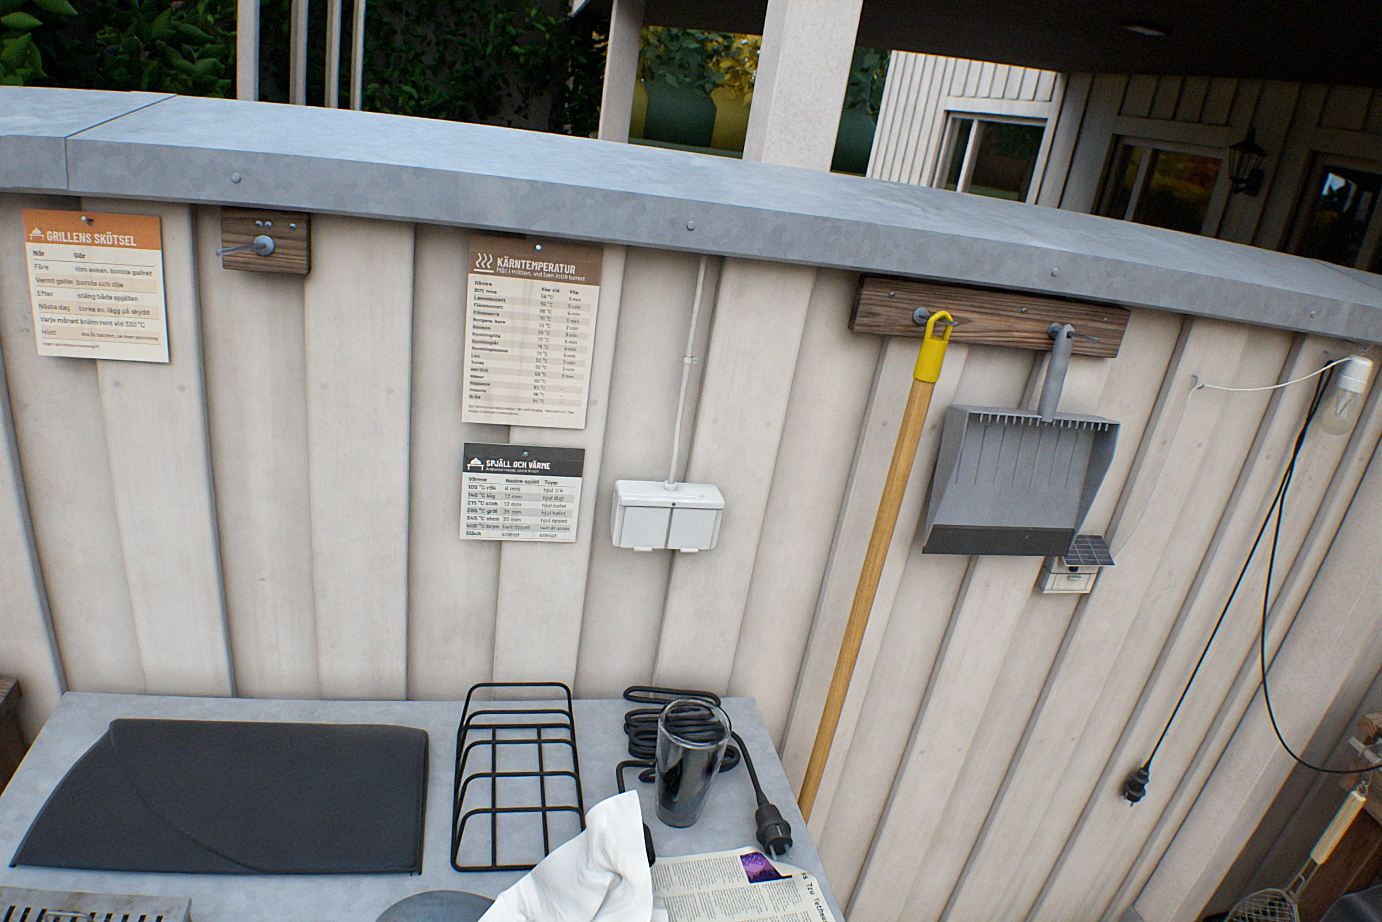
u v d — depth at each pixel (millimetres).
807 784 1245
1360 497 1331
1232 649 1478
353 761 964
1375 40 2438
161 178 773
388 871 853
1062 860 1628
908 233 946
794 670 1277
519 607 1108
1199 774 1592
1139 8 2750
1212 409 1199
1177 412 1188
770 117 1284
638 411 1047
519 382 972
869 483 1133
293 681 1115
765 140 1298
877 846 1468
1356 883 1363
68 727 953
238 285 892
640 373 1026
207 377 926
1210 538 1342
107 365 876
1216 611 1390
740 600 1174
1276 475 1285
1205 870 1588
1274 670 1476
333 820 895
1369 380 1275
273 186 798
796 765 1335
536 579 1095
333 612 1058
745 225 906
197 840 837
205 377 925
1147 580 1320
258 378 938
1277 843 1826
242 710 1042
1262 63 3702
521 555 1075
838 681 1166
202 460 942
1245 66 3953
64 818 824
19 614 973
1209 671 1490
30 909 714
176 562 987
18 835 796
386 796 931
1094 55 4616
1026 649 1359
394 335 927
